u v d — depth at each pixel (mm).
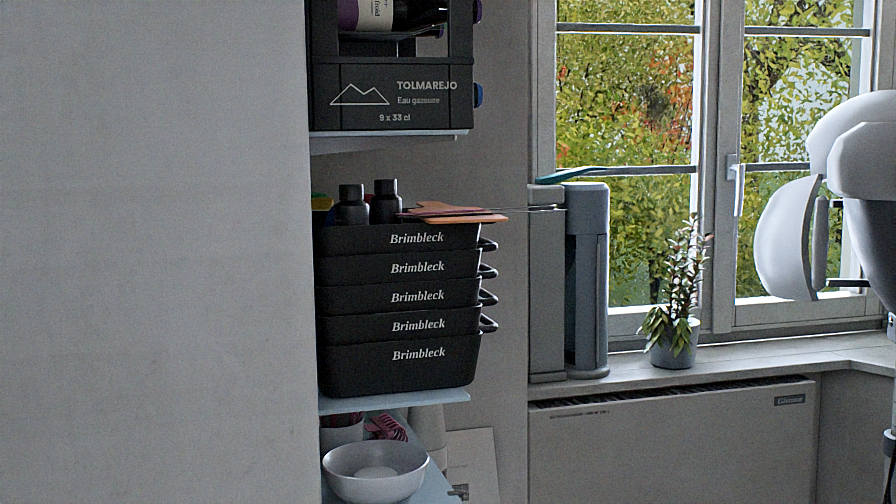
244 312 883
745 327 2310
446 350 1102
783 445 2113
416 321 1086
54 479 856
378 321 1073
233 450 899
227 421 893
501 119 1658
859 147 1690
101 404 858
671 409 2016
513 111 1662
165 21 828
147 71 829
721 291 2260
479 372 1714
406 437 1344
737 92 2196
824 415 2238
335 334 1063
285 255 887
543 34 2056
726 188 2224
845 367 2153
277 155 871
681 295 2130
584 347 2000
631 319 2217
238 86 853
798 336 2381
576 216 1962
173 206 852
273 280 887
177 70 836
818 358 2161
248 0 845
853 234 1756
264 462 909
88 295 842
